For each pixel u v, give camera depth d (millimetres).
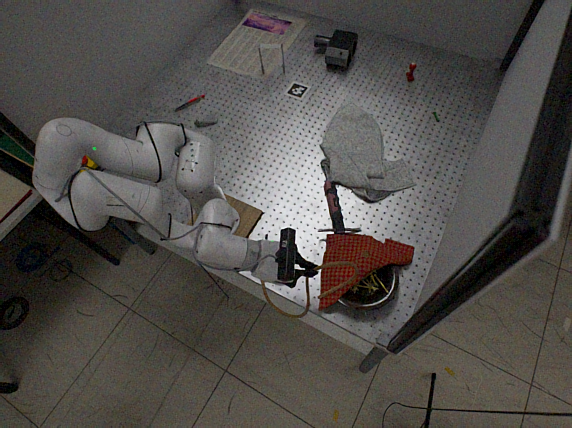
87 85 1300
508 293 1759
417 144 1296
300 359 1678
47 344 1787
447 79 1440
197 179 892
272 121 1394
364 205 1191
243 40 1640
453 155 1263
